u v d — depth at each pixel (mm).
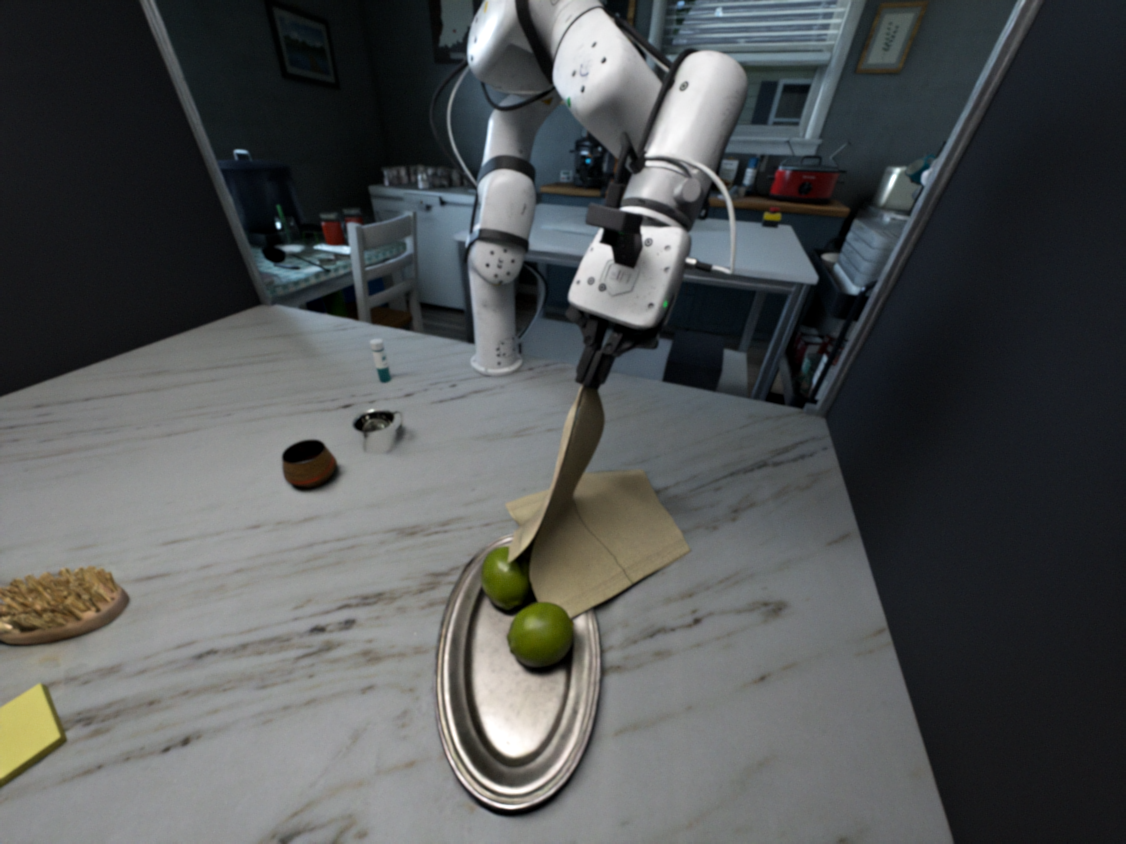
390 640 463
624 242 372
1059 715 288
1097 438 308
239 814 345
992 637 353
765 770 378
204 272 1109
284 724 396
